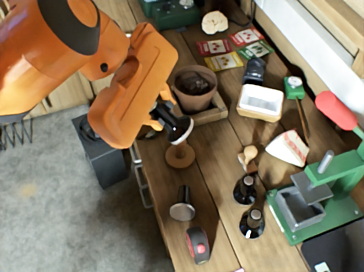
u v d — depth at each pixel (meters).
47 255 1.633
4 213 1.769
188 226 0.782
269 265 0.725
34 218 1.752
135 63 0.530
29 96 0.385
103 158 1.653
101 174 1.739
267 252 0.742
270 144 0.867
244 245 0.753
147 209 1.778
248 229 0.753
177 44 1.185
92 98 2.173
